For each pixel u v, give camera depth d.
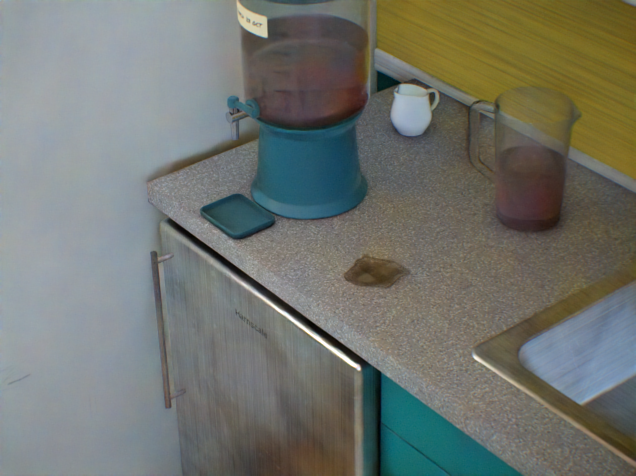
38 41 2.485
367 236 2.419
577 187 2.519
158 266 2.861
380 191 2.536
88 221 2.712
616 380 2.337
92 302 2.799
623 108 2.459
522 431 1.993
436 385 2.086
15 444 2.832
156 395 3.005
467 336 2.179
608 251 2.350
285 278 2.328
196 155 2.801
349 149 2.459
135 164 2.722
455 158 2.620
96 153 2.658
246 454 2.652
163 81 2.680
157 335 2.937
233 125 2.382
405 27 2.867
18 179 2.579
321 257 2.373
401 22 2.872
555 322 2.193
